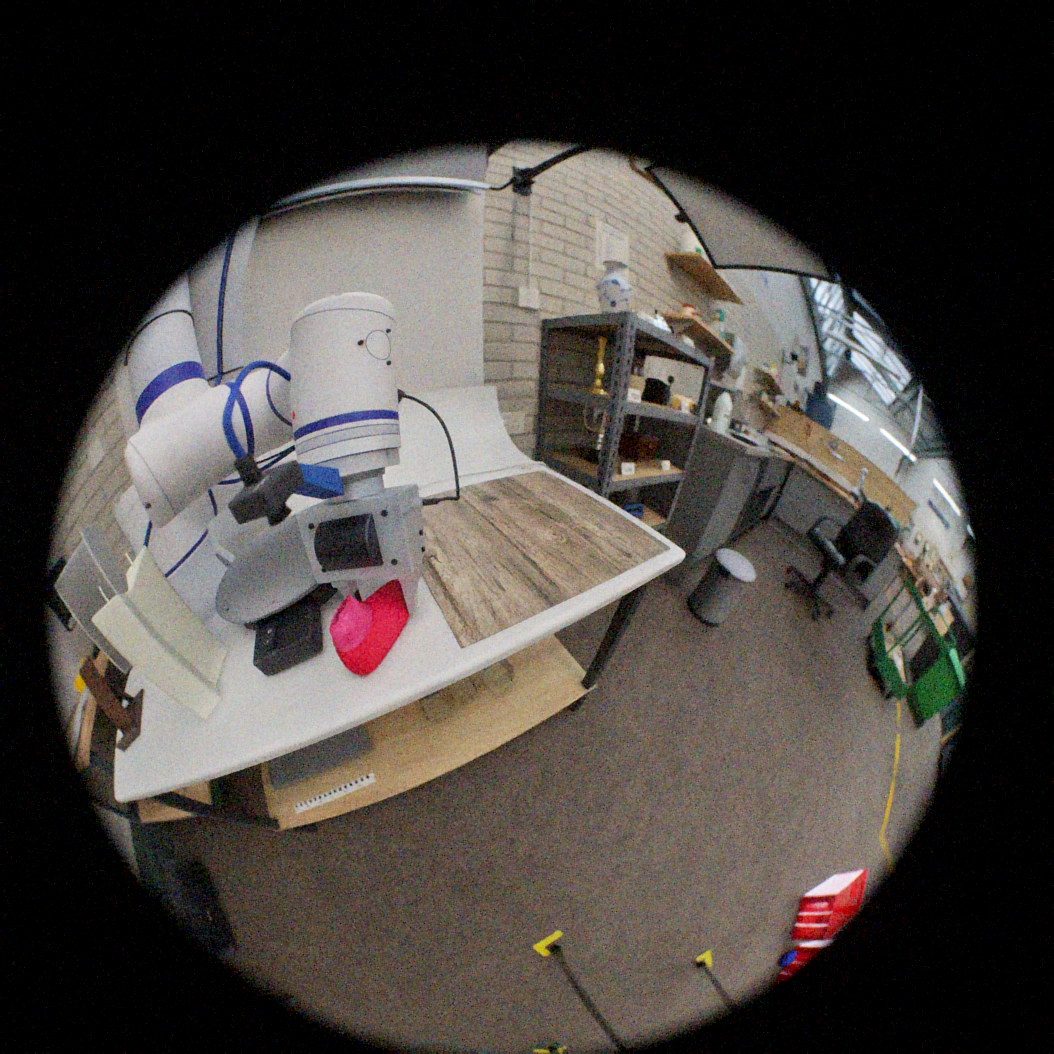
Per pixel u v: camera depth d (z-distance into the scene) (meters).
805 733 0.748
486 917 0.459
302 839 0.546
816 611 1.322
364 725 0.705
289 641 0.231
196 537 0.249
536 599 0.321
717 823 0.602
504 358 0.705
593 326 0.614
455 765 0.648
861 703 0.724
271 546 0.325
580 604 0.321
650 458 1.063
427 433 0.641
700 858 0.523
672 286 0.575
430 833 0.657
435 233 0.245
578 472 0.899
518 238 0.330
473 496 0.510
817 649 1.082
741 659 1.093
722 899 0.367
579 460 0.975
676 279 0.536
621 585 0.346
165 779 0.098
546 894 0.519
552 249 0.389
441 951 0.344
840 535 1.103
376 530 0.213
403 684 0.246
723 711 0.918
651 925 0.377
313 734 0.204
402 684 0.246
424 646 0.277
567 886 0.536
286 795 0.506
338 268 0.229
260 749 0.178
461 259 0.356
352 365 0.128
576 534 0.419
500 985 0.247
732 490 1.051
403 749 0.668
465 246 0.317
